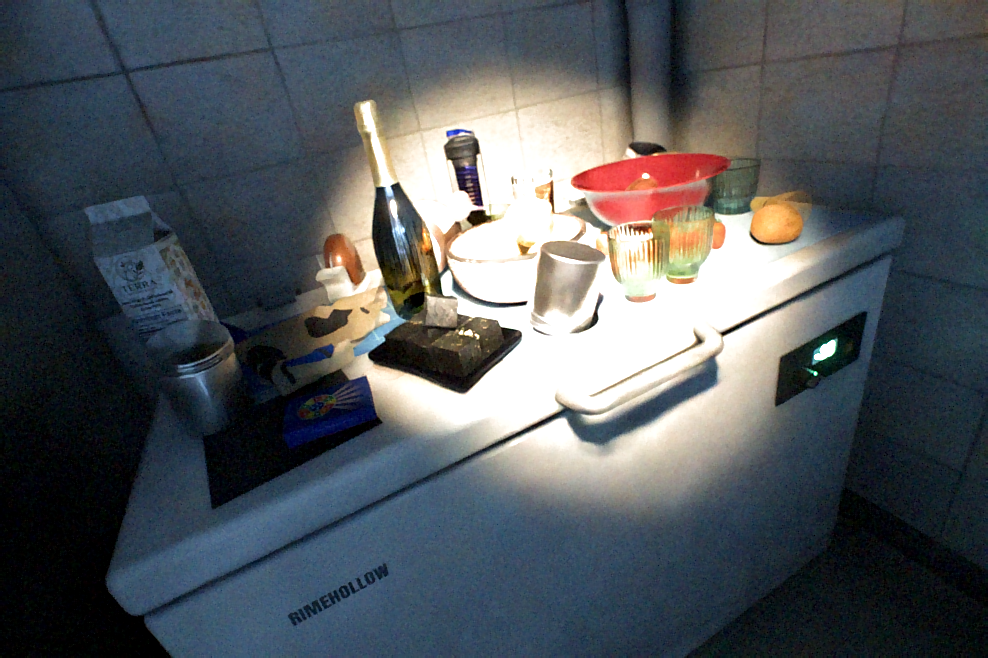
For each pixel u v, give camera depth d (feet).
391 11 3.194
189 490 1.595
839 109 3.037
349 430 1.720
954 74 2.508
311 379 2.017
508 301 2.279
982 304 2.740
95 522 2.205
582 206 3.822
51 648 1.675
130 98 2.758
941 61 2.535
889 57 2.722
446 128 3.611
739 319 2.176
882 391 3.418
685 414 2.306
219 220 3.159
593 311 2.083
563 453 2.015
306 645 1.751
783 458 2.904
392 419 1.743
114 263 1.818
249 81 2.978
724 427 2.497
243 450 1.728
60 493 2.043
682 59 3.915
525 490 1.988
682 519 2.622
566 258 1.801
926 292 2.964
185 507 1.525
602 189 3.232
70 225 2.831
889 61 2.729
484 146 3.790
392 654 1.968
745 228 2.754
